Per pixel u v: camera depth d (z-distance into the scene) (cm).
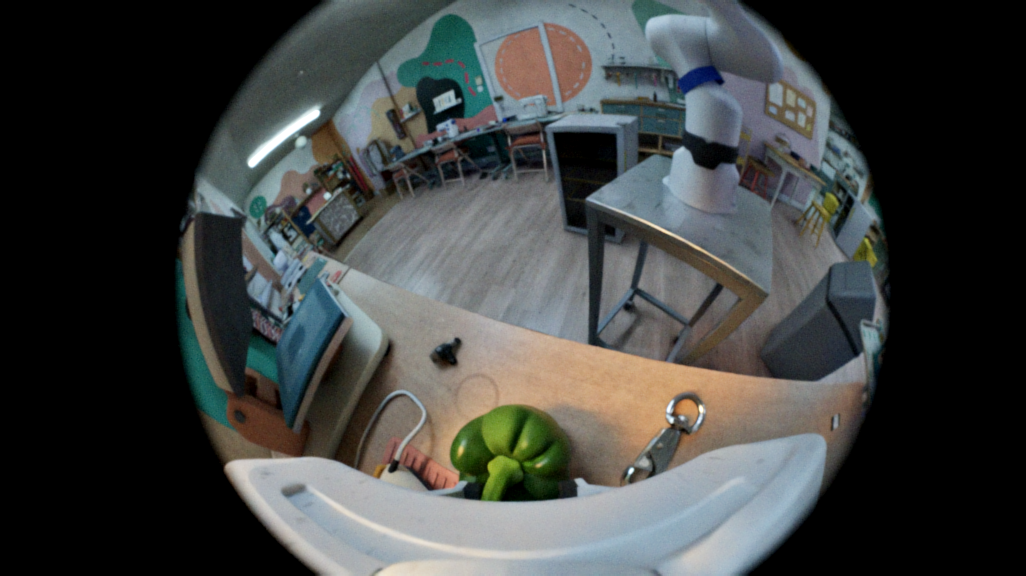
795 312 55.0
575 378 19.9
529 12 94.9
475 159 288.3
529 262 156.4
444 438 18.2
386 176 367.9
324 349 16.9
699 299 106.8
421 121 270.9
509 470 9.6
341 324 18.9
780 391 10.8
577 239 160.5
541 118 192.5
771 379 12.3
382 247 241.4
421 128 284.3
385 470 13.0
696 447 12.2
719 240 25.9
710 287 108.9
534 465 9.7
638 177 41.4
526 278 147.5
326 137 305.7
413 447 17.5
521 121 202.8
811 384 8.2
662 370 18.0
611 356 20.4
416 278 178.0
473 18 104.9
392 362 25.5
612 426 16.2
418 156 339.0
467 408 20.0
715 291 59.3
